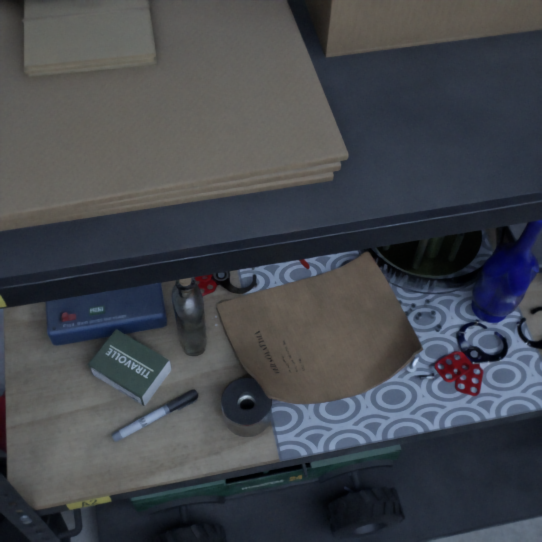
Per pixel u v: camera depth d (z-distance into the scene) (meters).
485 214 0.626
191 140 0.606
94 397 1.107
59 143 0.602
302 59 0.660
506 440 1.949
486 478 1.894
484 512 1.848
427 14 0.677
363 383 1.120
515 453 1.930
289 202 0.604
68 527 1.878
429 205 0.605
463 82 0.682
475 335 1.174
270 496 1.859
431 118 0.657
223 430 1.083
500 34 0.717
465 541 1.877
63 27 0.657
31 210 0.566
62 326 1.119
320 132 0.613
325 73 0.685
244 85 0.641
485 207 0.617
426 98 0.670
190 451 1.066
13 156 0.593
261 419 1.042
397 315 1.173
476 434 1.956
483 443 1.943
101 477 1.043
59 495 1.029
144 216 0.594
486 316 1.180
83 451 1.063
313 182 0.612
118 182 0.581
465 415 1.101
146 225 0.589
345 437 1.080
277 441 1.075
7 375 1.124
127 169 0.588
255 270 1.231
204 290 1.210
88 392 1.111
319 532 1.814
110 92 0.634
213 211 0.598
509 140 0.645
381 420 1.095
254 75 0.648
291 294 1.203
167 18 0.686
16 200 0.570
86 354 1.145
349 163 0.627
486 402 1.113
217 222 0.592
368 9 0.659
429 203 0.606
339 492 1.868
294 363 1.131
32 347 1.150
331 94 0.671
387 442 1.101
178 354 1.148
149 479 1.043
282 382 1.094
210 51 0.663
